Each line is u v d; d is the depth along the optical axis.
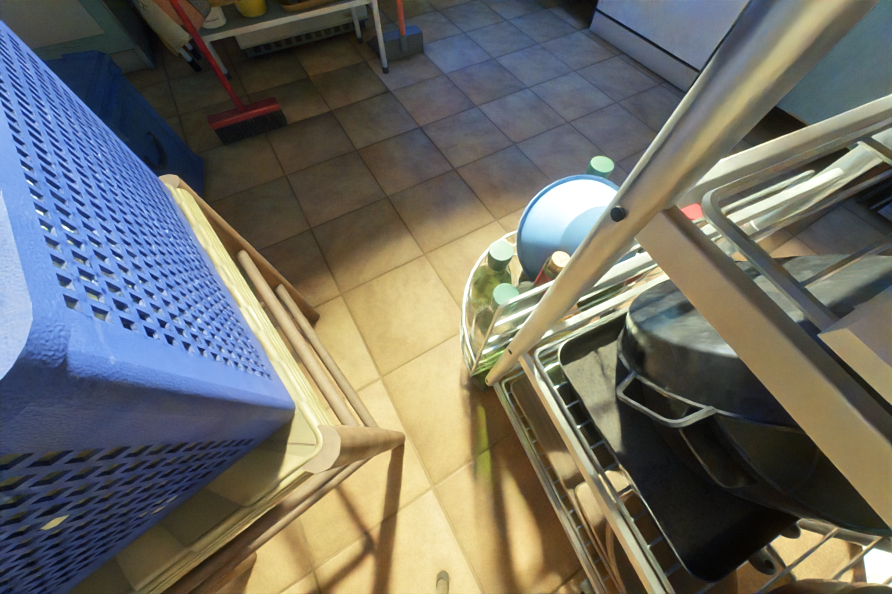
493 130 1.112
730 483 0.238
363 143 1.070
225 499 0.221
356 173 1.004
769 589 0.549
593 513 0.477
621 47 1.354
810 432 0.112
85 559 0.180
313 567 0.554
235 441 0.200
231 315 0.252
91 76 0.671
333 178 0.992
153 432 0.130
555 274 0.383
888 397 0.075
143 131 0.784
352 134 1.091
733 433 0.328
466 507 0.598
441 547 0.569
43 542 0.136
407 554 0.564
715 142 0.103
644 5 1.207
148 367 0.116
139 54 1.203
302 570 0.552
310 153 1.043
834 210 0.962
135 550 0.207
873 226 0.936
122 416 0.110
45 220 0.118
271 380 0.235
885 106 0.179
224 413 0.162
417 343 0.746
